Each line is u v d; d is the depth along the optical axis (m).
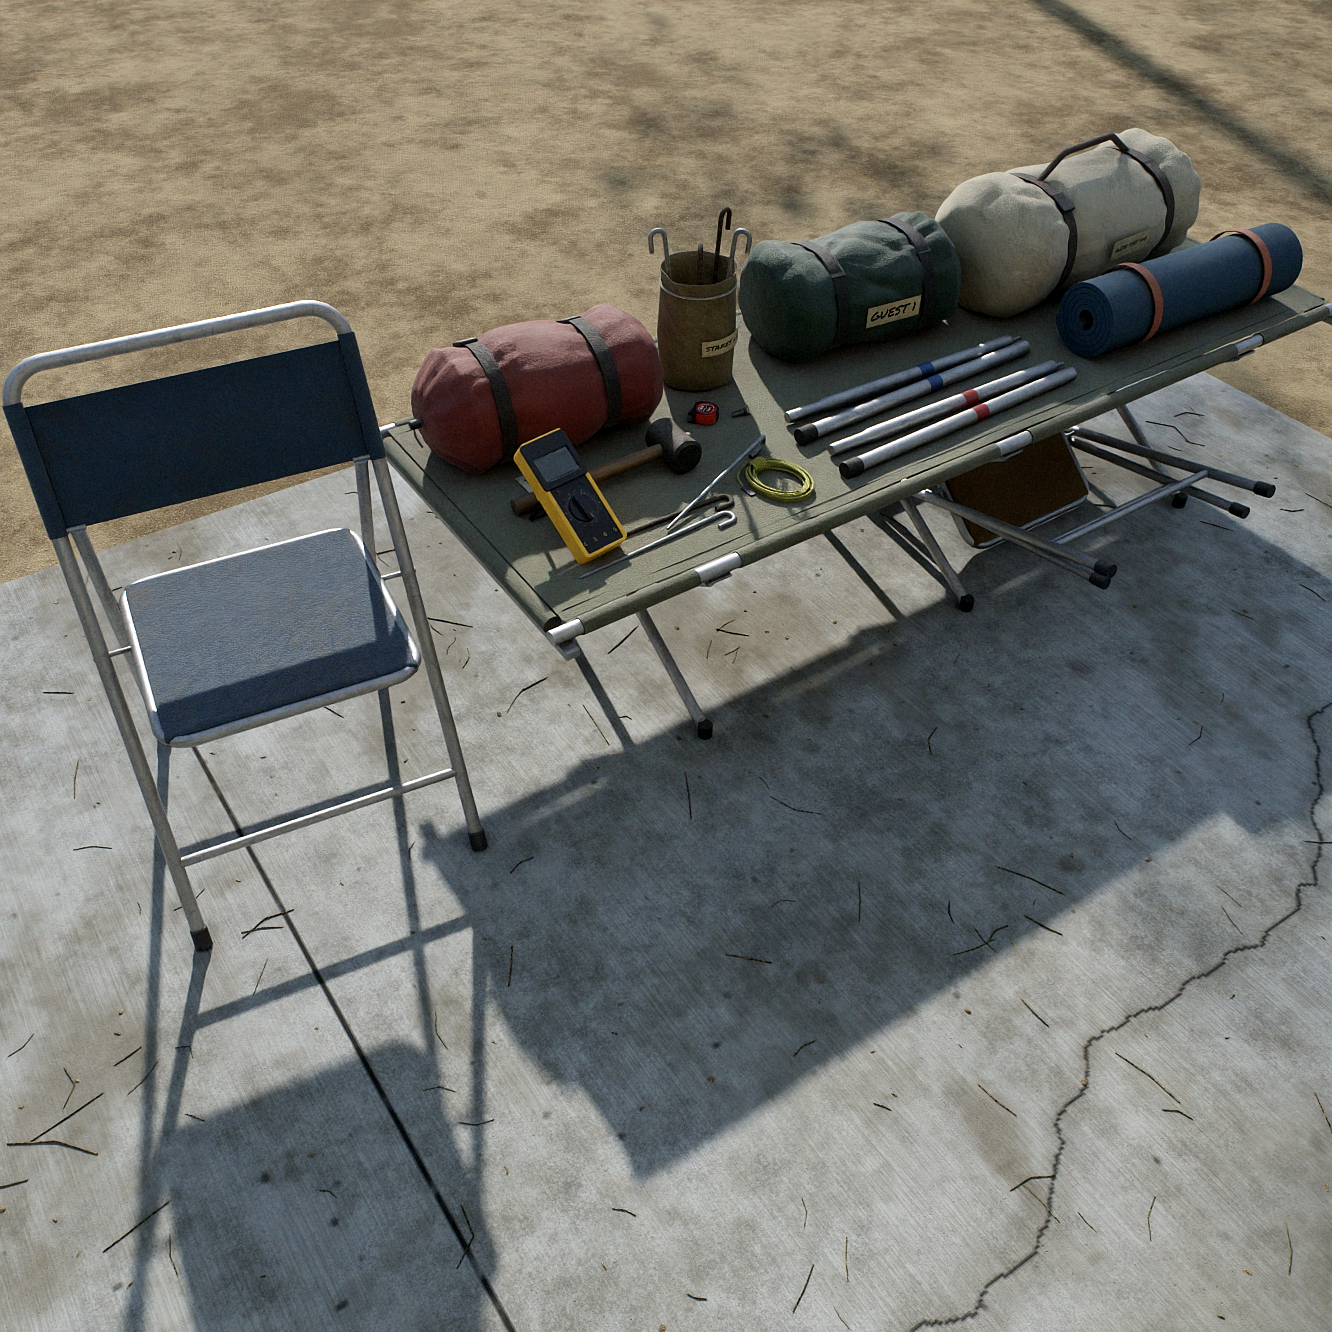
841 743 2.278
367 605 1.864
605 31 5.194
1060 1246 1.631
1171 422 3.055
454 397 2.039
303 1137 1.735
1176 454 2.955
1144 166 2.602
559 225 3.849
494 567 1.983
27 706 2.340
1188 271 2.426
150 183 4.068
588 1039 1.845
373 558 2.082
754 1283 1.597
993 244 2.450
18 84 4.723
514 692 2.371
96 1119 1.753
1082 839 2.119
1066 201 2.476
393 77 4.790
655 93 4.675
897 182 4.092
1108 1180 1.695
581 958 1.946
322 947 1.959
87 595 1.768
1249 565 2.654
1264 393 3.155
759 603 2.560
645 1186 1.687
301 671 1.760
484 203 3.964
